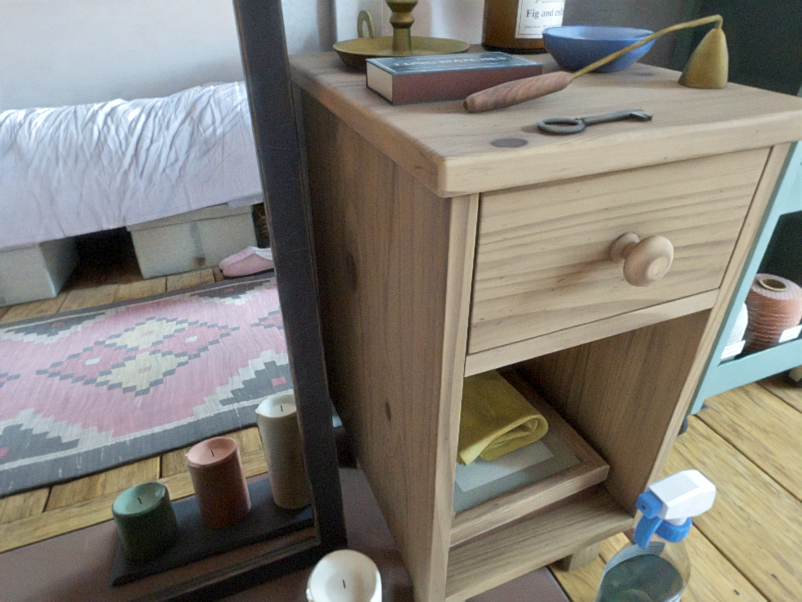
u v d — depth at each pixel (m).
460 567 0.554
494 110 0.351
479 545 0.574
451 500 0.445
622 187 0.343
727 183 0.380
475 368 0.375
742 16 0.984
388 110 0.351
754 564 0.682
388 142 0.327
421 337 0.386
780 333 0.821
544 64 0.498
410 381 0.429
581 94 0.391
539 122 0.310
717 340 0.725
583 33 0.507
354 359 0.595
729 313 0.701
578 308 0.385
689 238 0.394
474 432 0.613
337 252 0.567
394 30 0.479
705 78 0.405
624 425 0.585
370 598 0.487
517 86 0.345
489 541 0.578
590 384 0.625
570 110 0.351
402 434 0.481
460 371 0.371
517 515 0.573
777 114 0.346
